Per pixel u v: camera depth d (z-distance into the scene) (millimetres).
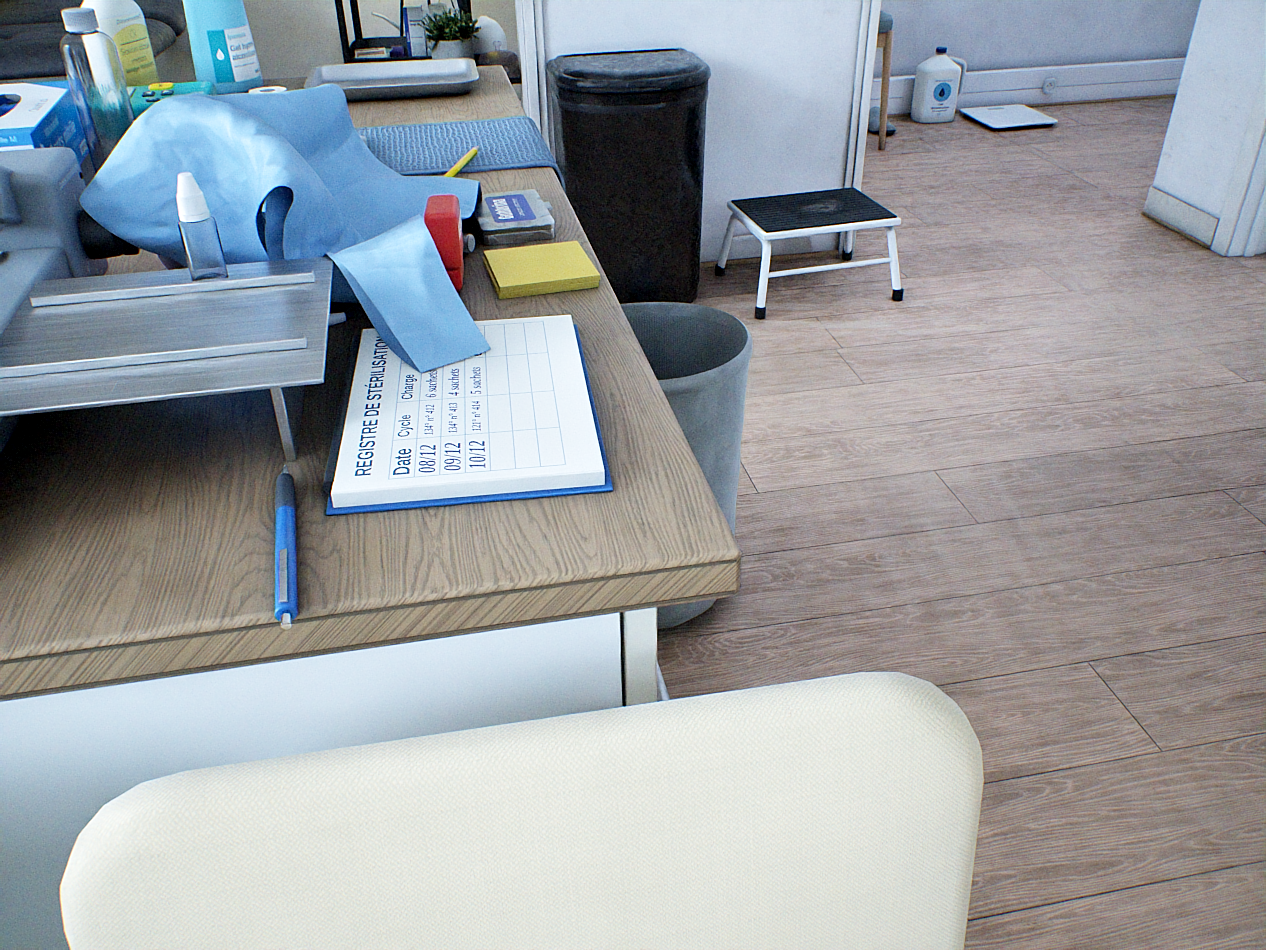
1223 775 1475
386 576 500
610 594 510
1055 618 1761
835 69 2874
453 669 531
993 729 1555
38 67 2038
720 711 465
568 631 533
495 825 450
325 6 3889
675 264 2735
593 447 574
